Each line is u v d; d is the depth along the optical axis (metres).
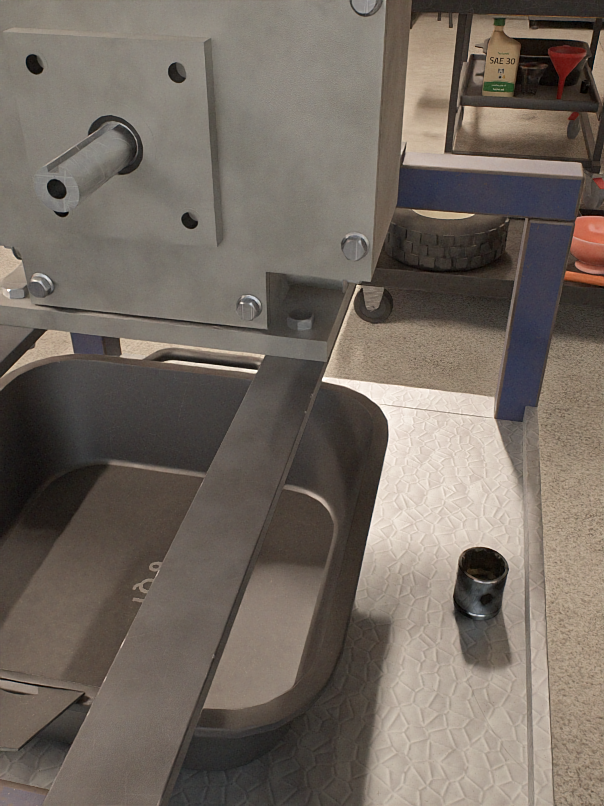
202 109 0.347
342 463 0.686
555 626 1.254
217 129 0.361
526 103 2.628
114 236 0.391
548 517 1.457
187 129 0.353
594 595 1.306
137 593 0.621
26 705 0.432
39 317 0.438
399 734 0.527
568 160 2.663
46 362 0.717
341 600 0.490
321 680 0.444
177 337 0.425
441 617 0.607
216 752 0.476
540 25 5.421
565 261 0.712
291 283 0.447
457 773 0.506
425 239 1.941
